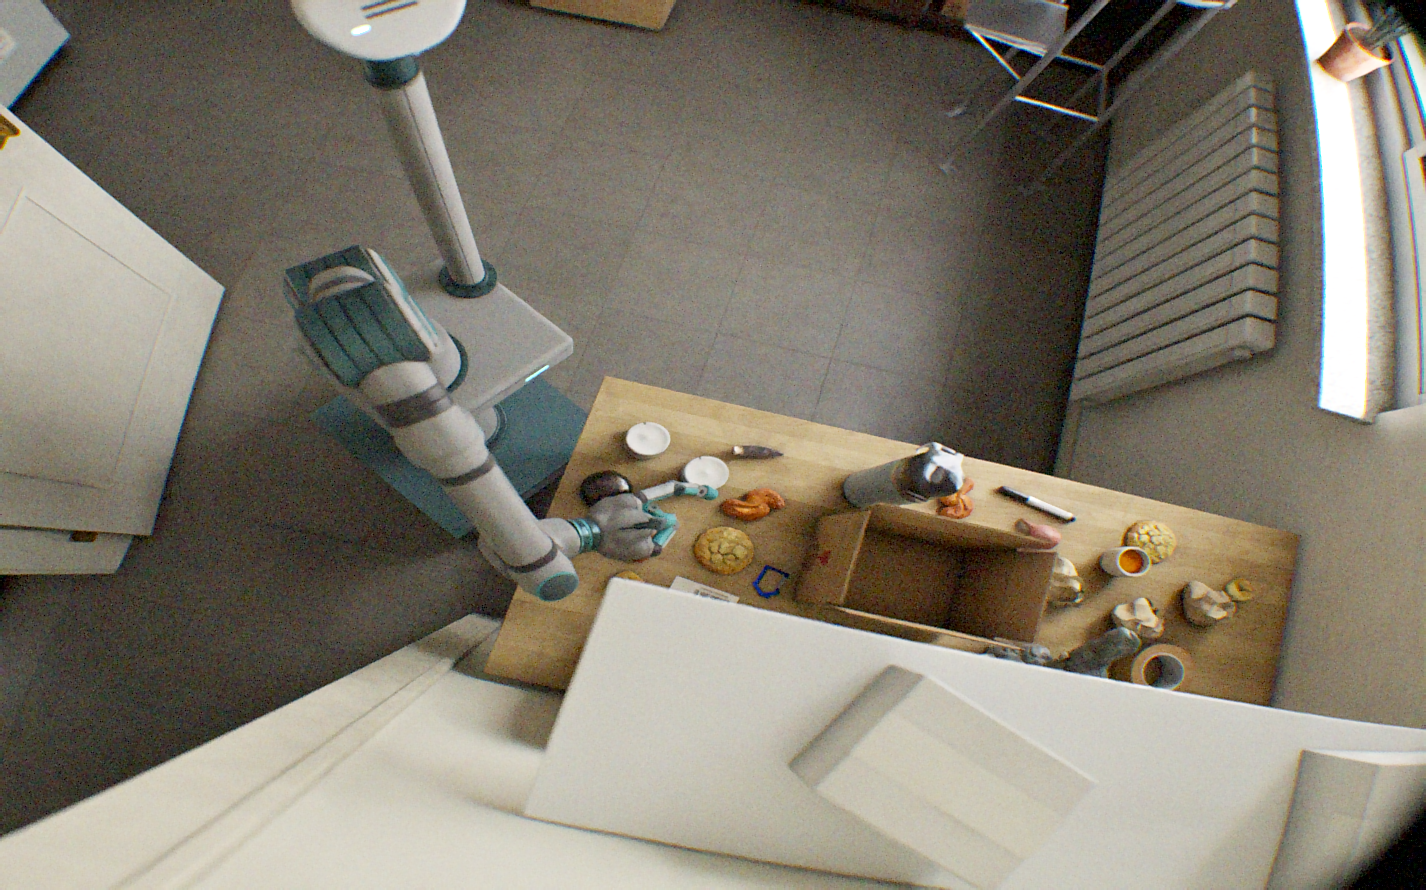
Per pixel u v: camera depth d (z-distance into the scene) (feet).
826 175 7.850
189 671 6.165
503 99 7.838
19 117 7.444
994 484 4.086
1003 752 1.761
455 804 1.847
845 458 4.067
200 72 7.714
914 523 3.416
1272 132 5.320
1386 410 3.958
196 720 6.063
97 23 7.830
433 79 7.854
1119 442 6.360
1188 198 5.864
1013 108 8.288
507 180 7.580
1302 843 1.857
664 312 7.316
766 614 2.037
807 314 7.412
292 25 7.950
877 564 3.913
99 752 5.922
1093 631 3.908
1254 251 4.945
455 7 1.862
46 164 4.403
